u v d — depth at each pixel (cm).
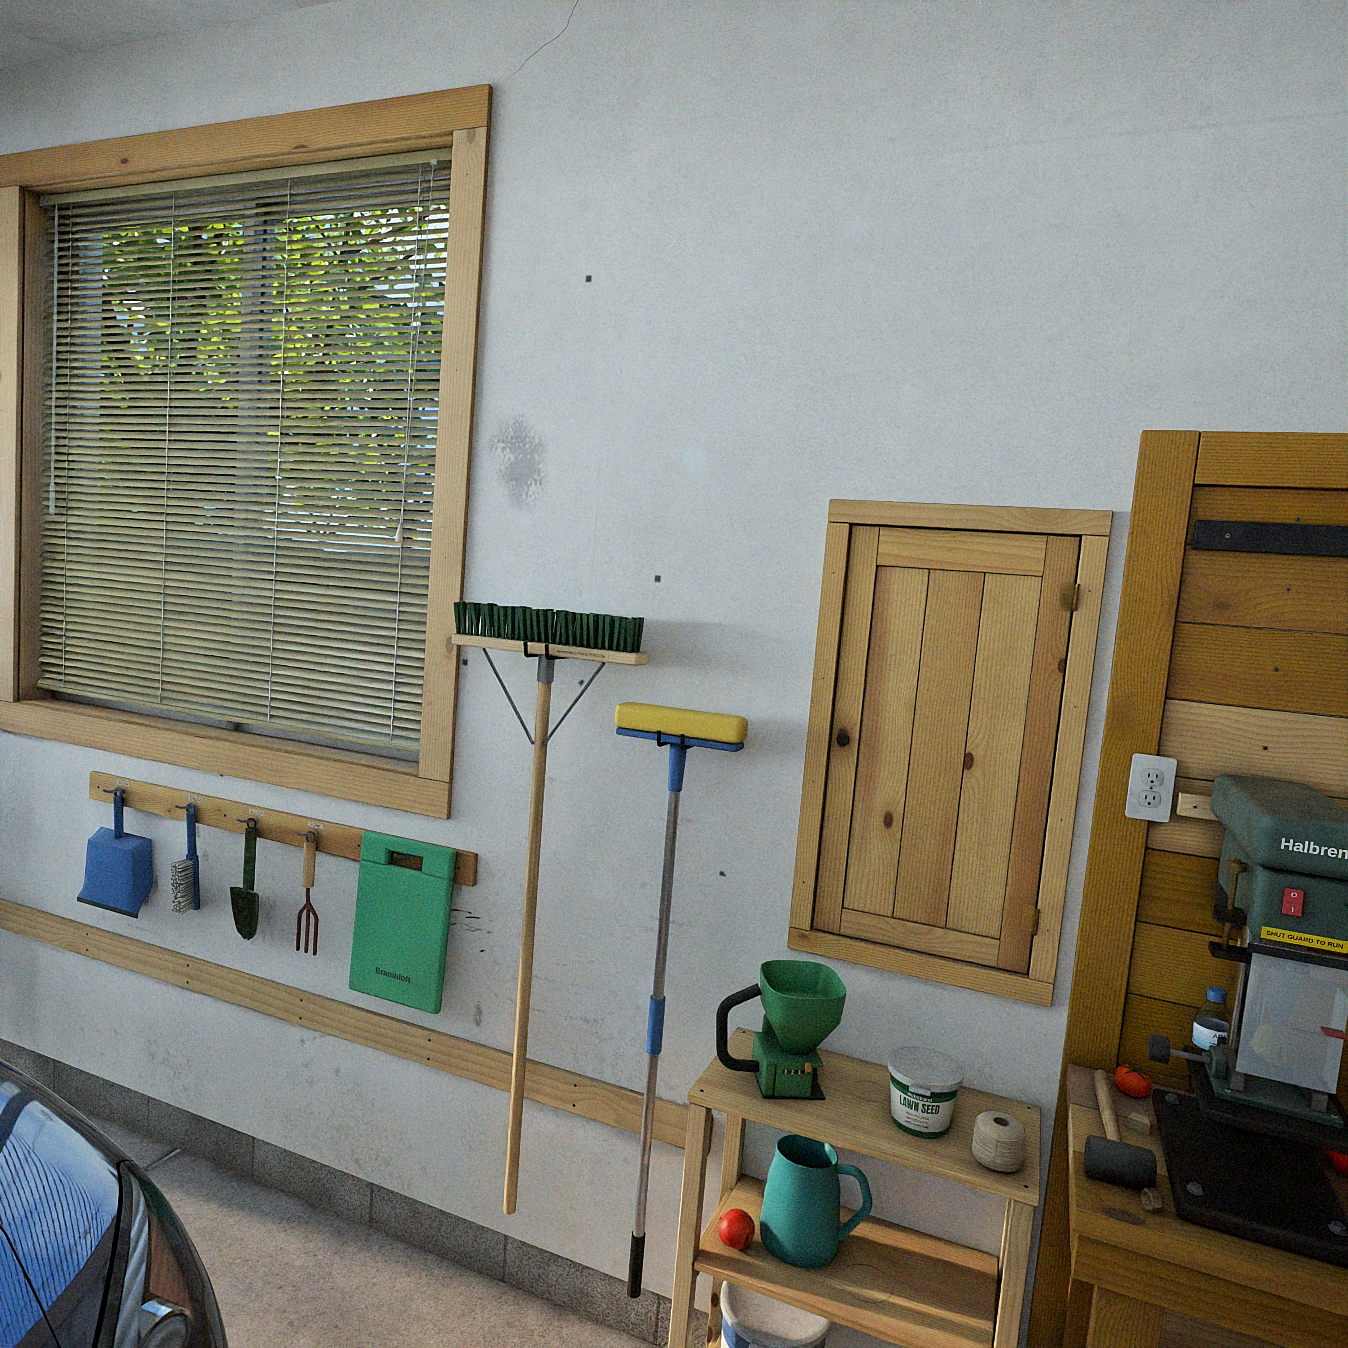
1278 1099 127.7
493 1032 221.1
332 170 228.5
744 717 192.7
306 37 224.4
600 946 208.8
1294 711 154.6
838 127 178.5
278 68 228.1
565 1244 217.0
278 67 228.1
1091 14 161.2
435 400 223.6
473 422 213.1
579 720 207.4
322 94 223.6
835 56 177.9
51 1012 281.5
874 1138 160.0
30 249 267.2
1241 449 154.1
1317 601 152.3
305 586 241.3
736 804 194.5
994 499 171.9
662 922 193.4
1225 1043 149.5
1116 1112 154.1
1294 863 122.7
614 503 201.0
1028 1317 178.3
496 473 211.6
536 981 215.7
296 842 238.3
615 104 195.4
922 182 173.3
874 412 179.1
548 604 208.6
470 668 217.4
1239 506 155.7
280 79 228.1
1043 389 167.7
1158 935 164.3
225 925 252.1
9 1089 134.0
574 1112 211.7
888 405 178.1
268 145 228.4
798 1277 169.4
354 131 218.6
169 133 240.3
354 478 232.4
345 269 229.6
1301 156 151.1
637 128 193.9
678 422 194.3
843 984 172.8
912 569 178.5
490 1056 219.5
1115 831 164.8
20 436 270.9
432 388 222.1
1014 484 170.4
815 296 182.1
